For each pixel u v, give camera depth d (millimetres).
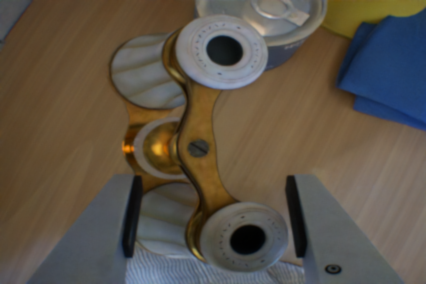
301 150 379
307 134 380
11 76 365
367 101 377
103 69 372
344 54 390
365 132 385
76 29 373
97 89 370
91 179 362
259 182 373
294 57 386
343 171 380
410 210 381
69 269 115
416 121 382
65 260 118
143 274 336
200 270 345
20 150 359
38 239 354
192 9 383
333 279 115
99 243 125
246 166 374
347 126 384
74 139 364
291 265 366
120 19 377
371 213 378
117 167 365
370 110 379
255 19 309
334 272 117
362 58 359
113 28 376
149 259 339
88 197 361
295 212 142
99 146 365
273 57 339
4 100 362
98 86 370
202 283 339
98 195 144
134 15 378
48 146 362
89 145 365
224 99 377
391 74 364
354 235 130
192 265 346
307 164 378
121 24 377
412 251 378
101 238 126
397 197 382
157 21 379
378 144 385
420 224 381
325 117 383
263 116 379
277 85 382
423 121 371
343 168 380
